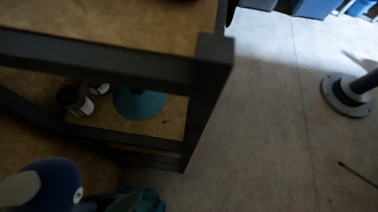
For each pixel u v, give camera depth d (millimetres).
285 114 1681
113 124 566
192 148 463
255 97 1736
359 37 2249
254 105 1696
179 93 208
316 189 1409
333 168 1493
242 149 1501
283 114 1679
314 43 2135
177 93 208
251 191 1364
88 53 193
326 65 1995
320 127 1651
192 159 1433
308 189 1404
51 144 573
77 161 733
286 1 2455
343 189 1426
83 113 532
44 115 463
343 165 1472
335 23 2332
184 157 618
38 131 515
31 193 246
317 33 2218
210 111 235
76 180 310
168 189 1324
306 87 1839
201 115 252
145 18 218
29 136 488
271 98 1746
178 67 195
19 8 209
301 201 1362
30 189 245
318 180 1441
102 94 582
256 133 1574
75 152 709
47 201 271
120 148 893
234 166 1435
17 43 192
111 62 191
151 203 883
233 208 1304
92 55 193
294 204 1349
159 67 193
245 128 1586
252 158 1475
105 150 862
